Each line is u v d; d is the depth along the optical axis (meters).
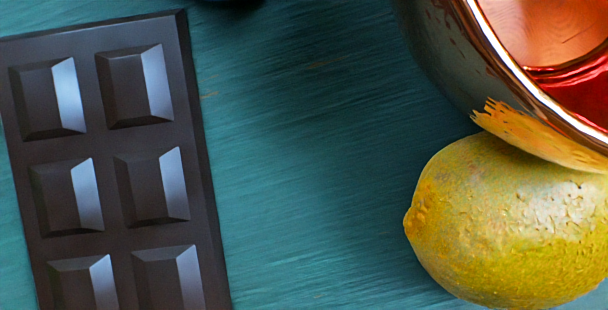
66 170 0.181
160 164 0.178
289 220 0.185
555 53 0.170
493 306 0.151
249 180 0.184
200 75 0.181
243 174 0.184
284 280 0.188
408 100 0.177
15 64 0.181
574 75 0.168
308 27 0.177
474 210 0.135
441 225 0.140
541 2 0.169
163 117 0.178
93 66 0.179
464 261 0.138
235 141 0.183
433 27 0.093
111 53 0.177
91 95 0.181
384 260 0.184
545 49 0.170
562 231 0.133
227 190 0.185
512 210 0.133
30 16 0.183
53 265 0.187
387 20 0.174
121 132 0.181
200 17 0.179
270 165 0.183
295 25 0.177
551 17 0.169
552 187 0.133
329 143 0.181
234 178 0.185
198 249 0.184
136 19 0.177
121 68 0.175
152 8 0.180
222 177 0.185
